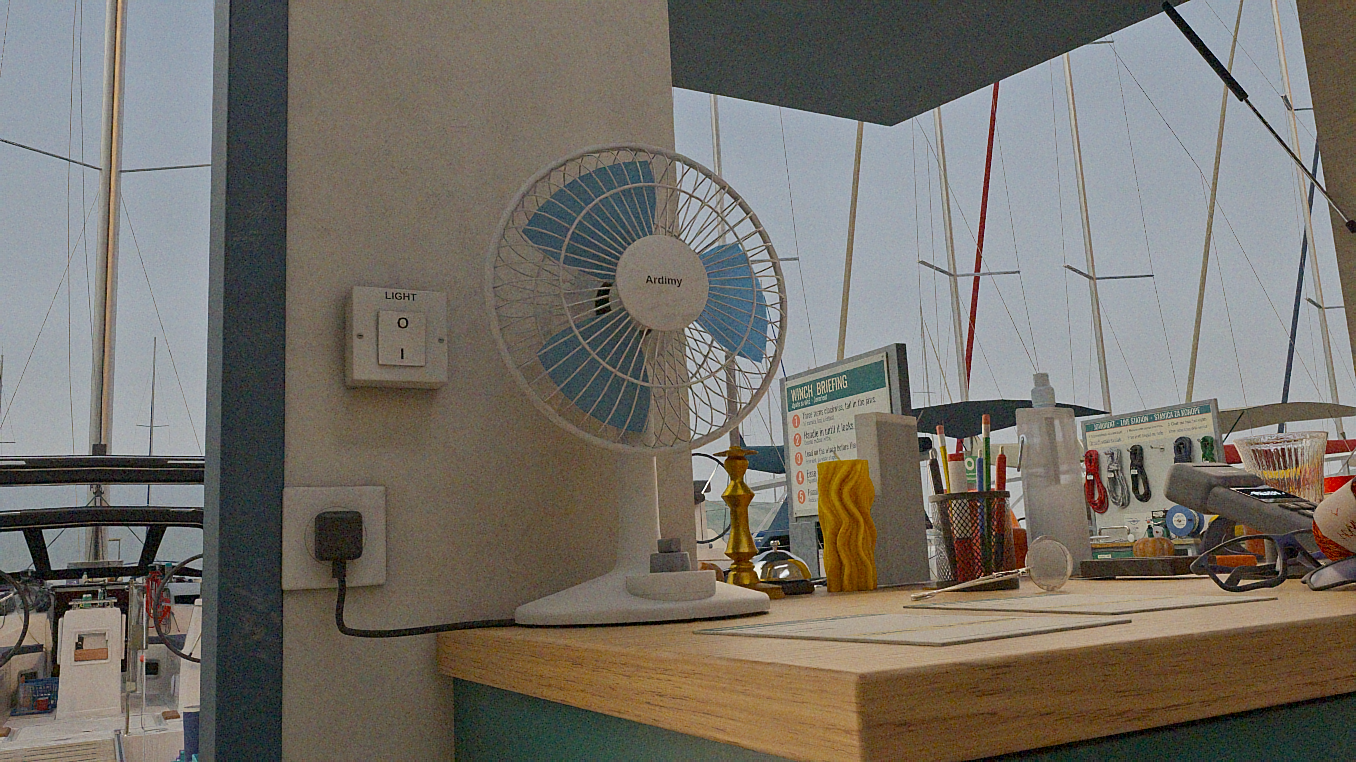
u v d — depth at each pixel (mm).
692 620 804
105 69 13806
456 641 871
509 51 1059
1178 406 7554
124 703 8865
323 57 969
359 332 908
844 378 3229
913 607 819
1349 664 557
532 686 717
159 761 6967
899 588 1232
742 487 1159
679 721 536
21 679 8753
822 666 442
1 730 7330
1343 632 560
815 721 435
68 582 10990
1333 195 1911
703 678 516
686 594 797
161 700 8948
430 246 986
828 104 2854
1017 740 444
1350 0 1896
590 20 1110
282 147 934
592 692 630
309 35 966
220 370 889
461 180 1012
